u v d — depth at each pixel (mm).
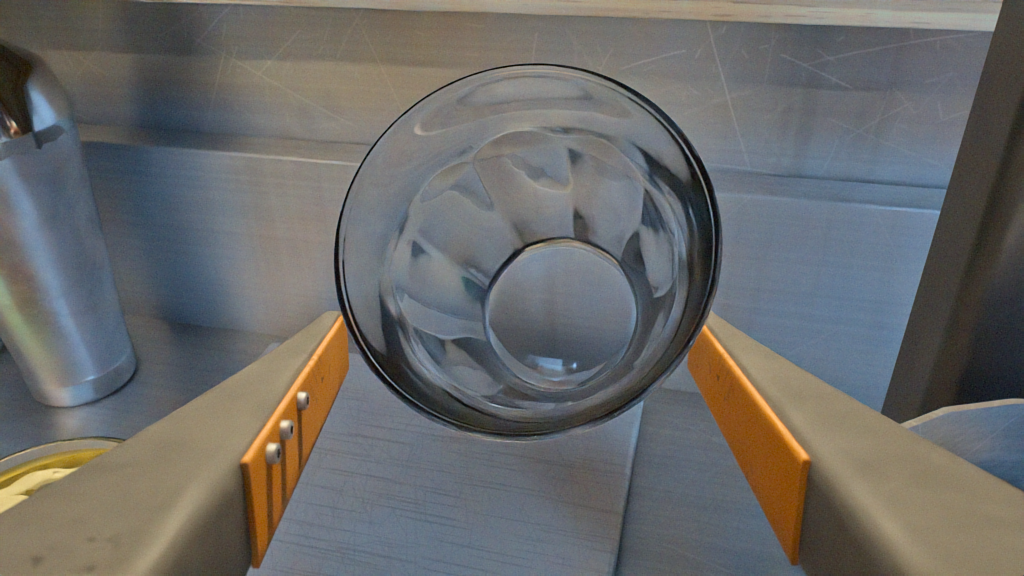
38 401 513
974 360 193
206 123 520
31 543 93
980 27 256
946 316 195
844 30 396
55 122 425
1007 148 169
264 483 122
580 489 422
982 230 179
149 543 93
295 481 141
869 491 105
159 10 484
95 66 517
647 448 462
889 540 95
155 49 499
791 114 424
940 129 410
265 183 497
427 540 397
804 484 117
